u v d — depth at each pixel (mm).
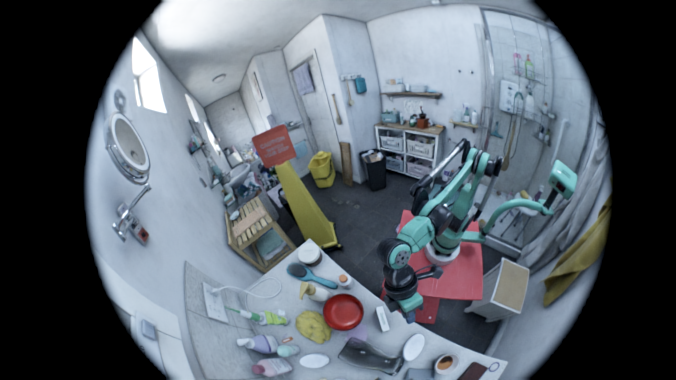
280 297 450
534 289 299
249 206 1078
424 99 1596
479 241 404
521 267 457
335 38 1163
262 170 2956
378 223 1687
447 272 428
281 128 862
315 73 1682
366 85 1756
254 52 1320
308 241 659
